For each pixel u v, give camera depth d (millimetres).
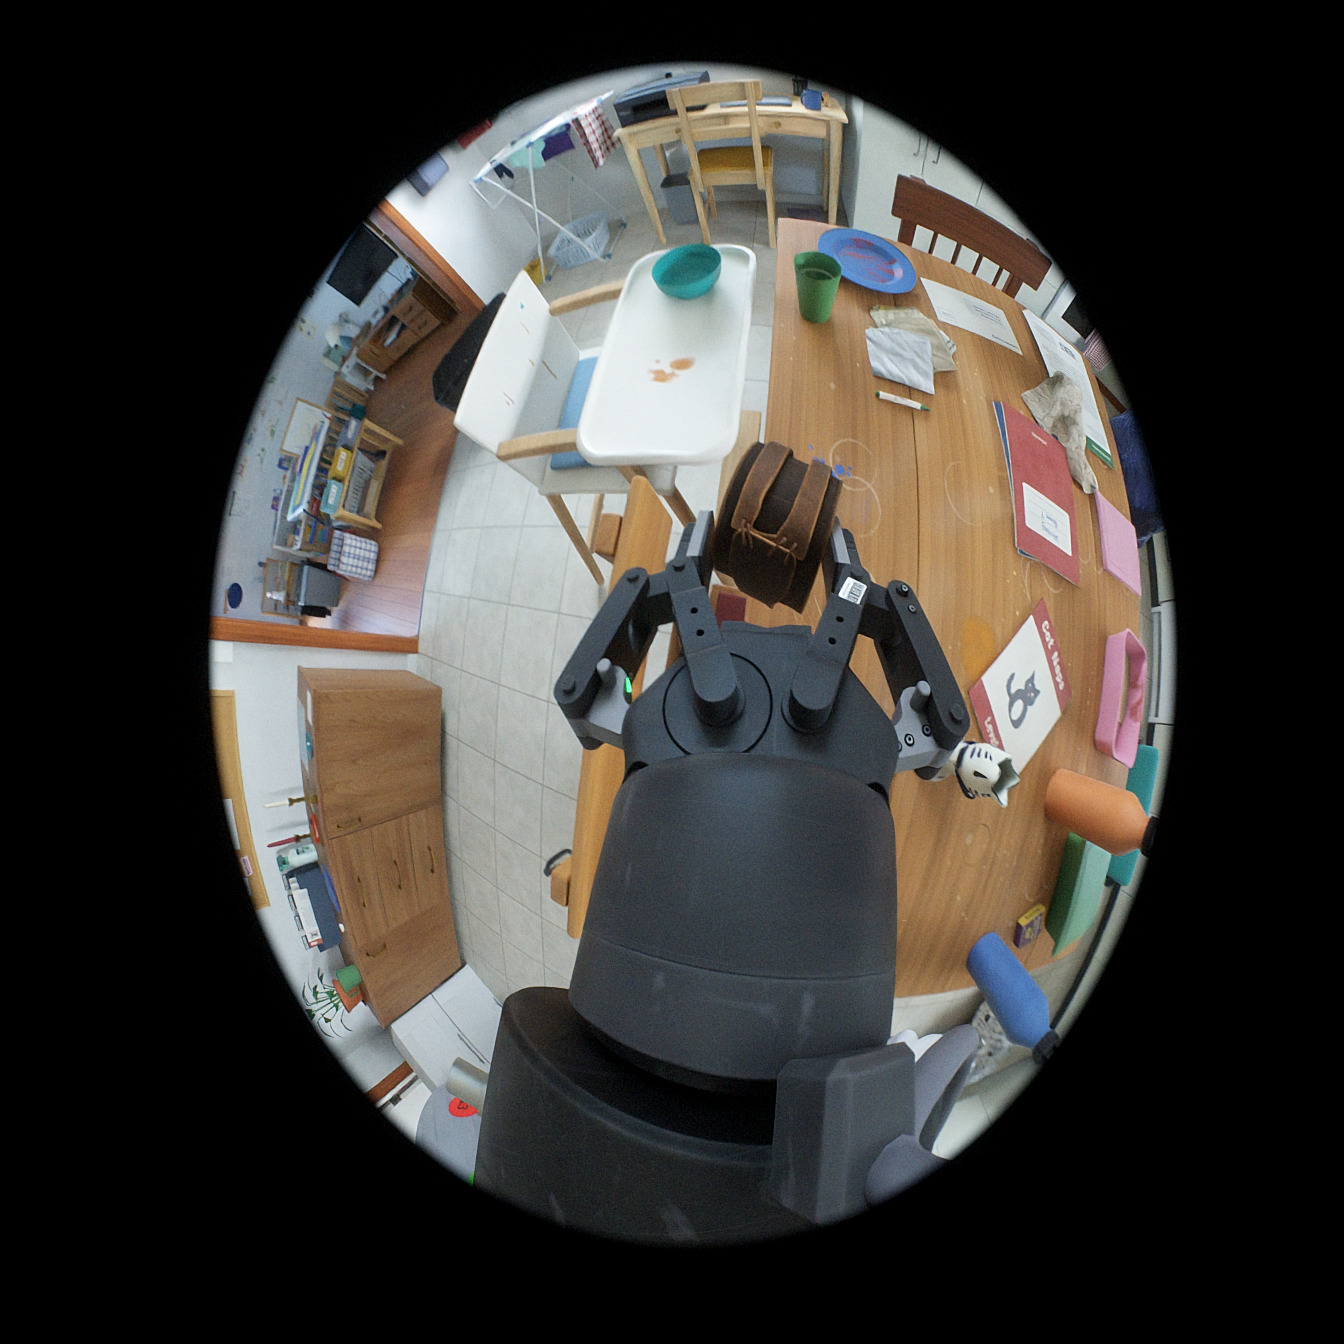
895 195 258
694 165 734
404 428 1774
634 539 289
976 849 327
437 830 1351
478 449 1490
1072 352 237
